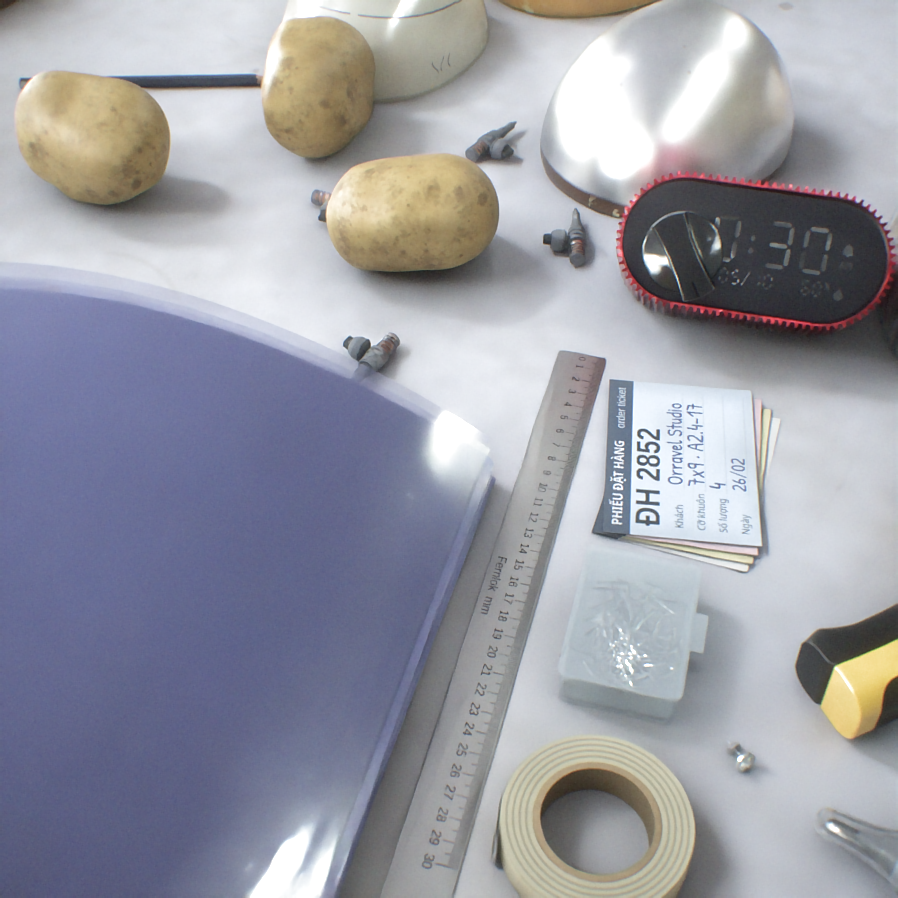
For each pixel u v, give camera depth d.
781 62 0.775
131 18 0.930
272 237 0.750
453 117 0.840
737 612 0.564
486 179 0.696
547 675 0.541
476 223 0.687
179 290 0.716
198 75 0.862
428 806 0.498
